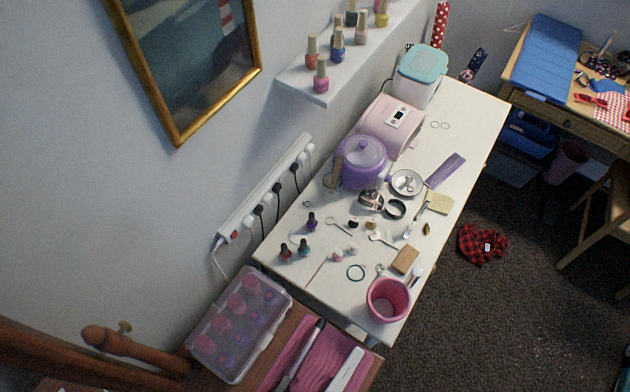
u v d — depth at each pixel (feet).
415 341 5.252
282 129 3.106
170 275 2.670
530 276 5.762
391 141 3.707
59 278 1.731
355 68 2.651
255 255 3.285
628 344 5.061
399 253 3.240
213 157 2.429
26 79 1.170
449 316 5.439
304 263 3.249
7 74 1.102
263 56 2.362
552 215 6.209
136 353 1.887
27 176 1.345
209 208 2.700
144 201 2.044
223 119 2.322
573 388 4.860
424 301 5.557
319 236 3.387
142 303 2.512
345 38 2.833
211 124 2.241
